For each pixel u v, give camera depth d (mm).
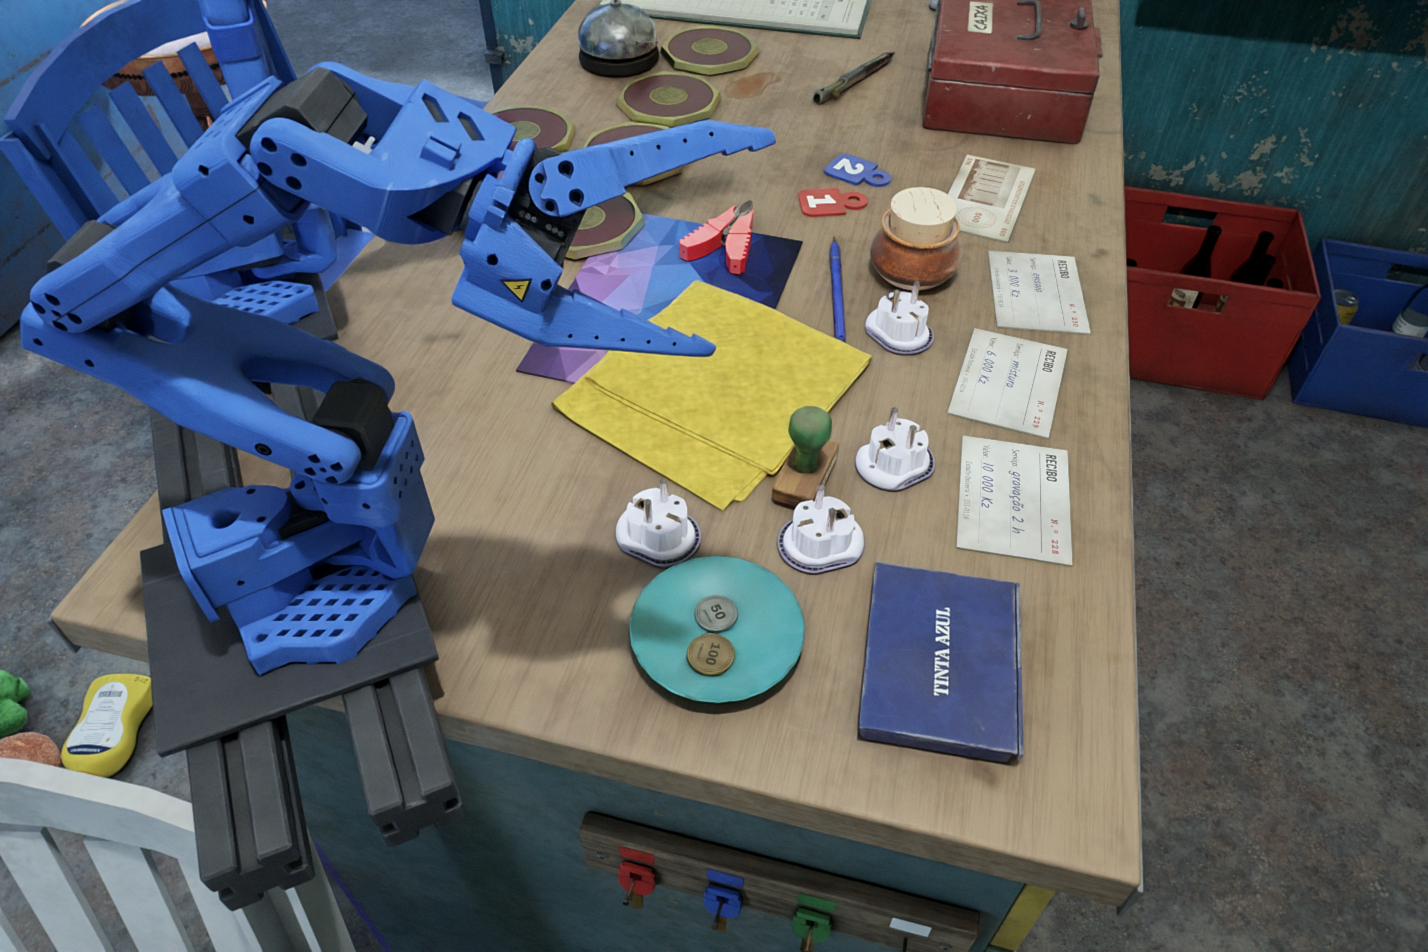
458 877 844
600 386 715
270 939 654
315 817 827
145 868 647
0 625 1663
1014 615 576
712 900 668
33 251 2183
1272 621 1679
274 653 504
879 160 942
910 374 738
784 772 527
